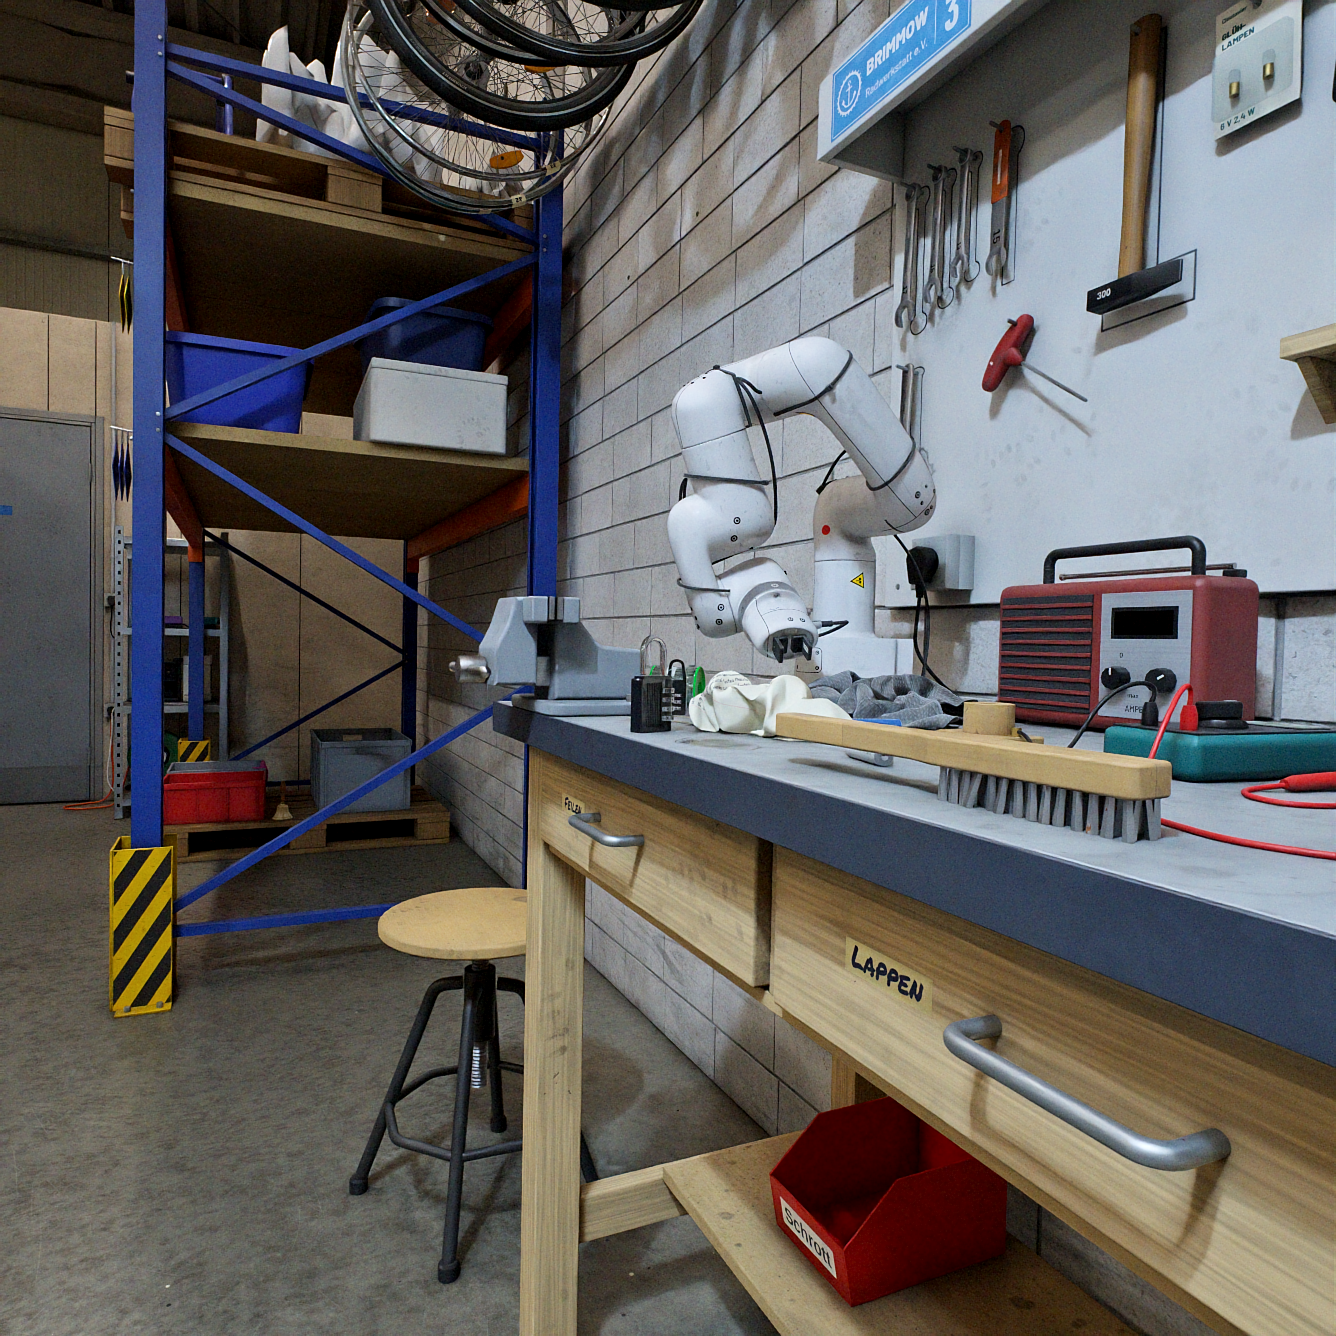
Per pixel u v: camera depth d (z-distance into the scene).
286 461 2.675
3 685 4.722
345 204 2.498
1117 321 1.013
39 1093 1.819
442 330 2.686
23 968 2.483
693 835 0.726
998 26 1.148
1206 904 0.295
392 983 2.431
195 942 2.719
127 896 2.216
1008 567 1.156
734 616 1.062
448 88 1.917
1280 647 0.876
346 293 2.984
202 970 2.496
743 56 1.835
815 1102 1.577
